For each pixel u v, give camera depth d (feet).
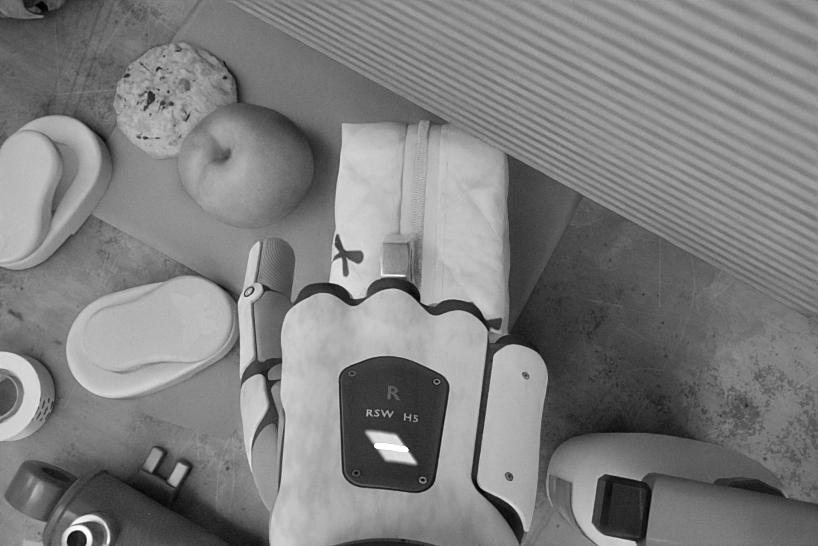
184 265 1.788
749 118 0.649
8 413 1.676
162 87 1.799
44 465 1.607
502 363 0.769
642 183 0.879
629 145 0.812
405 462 0.675
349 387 0.725
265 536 1.671
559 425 1.694
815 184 0.686
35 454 1.719
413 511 0.642
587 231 1.772
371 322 0.779
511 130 0.946
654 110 0.721
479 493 0.670
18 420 1.670
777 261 0.872
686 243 0.969
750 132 0.667
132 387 1.673
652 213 0.941
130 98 1.808
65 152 1.811
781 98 0.601
